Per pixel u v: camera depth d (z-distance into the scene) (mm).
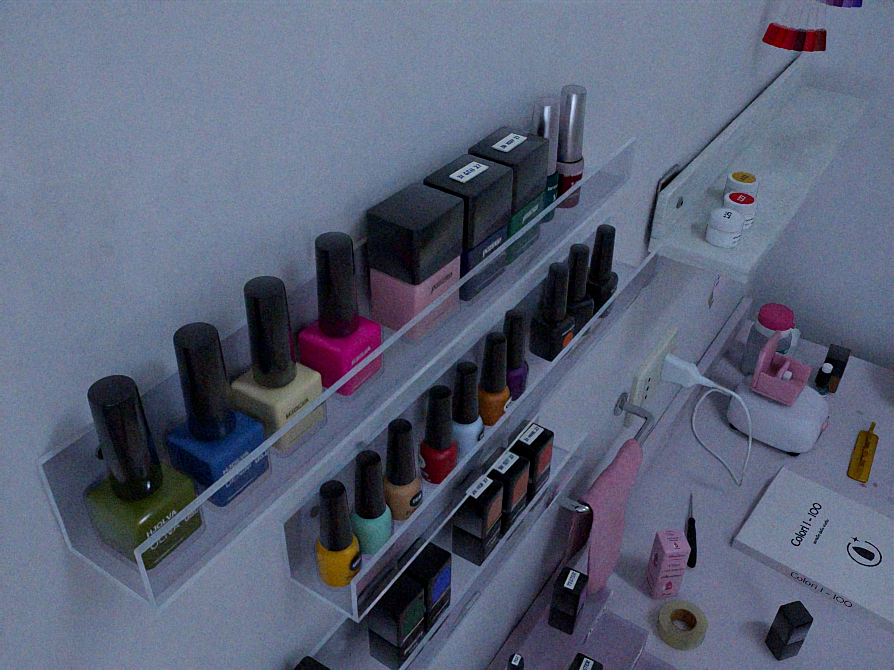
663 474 1123
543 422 729
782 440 1142
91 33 244
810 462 1146
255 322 316
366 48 353
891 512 1077
